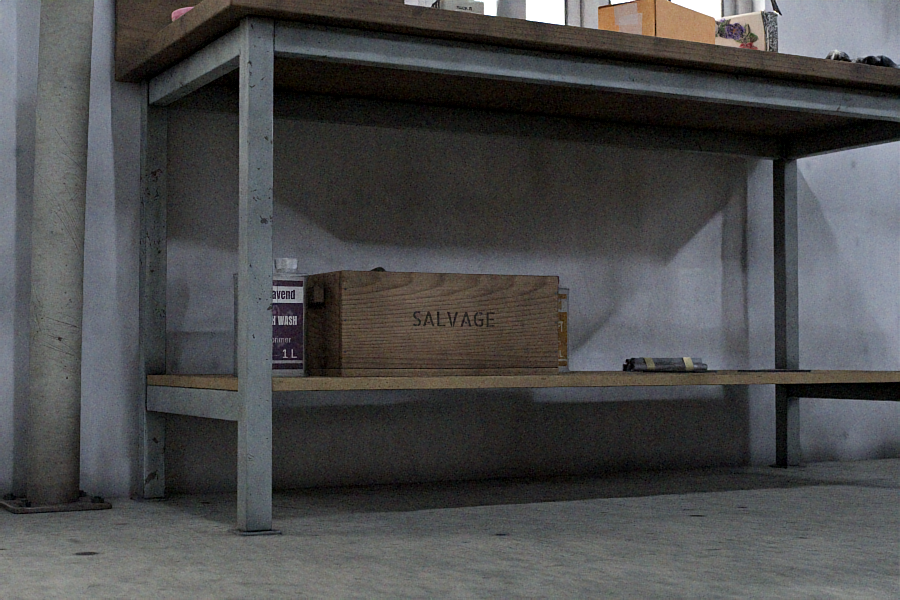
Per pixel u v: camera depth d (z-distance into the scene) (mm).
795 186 3212
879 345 3454
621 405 3083
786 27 3347
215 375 2394
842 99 2588
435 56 2186
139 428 2500
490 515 2251
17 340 2475
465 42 2213
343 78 2517
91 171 2547
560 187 3027
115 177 2568
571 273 3032
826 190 3389
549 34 2242
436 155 2886
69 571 1676
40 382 2345
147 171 2494
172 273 2612
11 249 2475
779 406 3197
